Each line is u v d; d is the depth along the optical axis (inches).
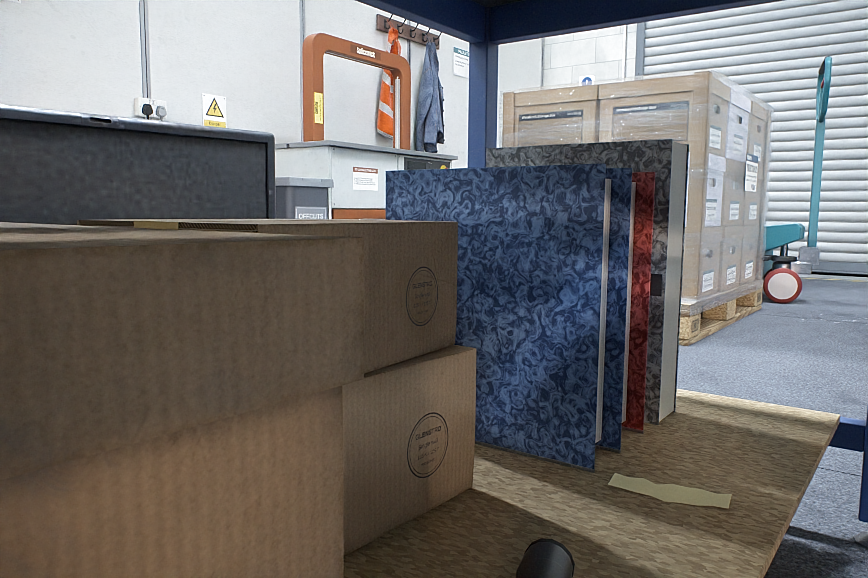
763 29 210.56
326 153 137.41
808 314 123.28
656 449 31.01
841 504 42.27
